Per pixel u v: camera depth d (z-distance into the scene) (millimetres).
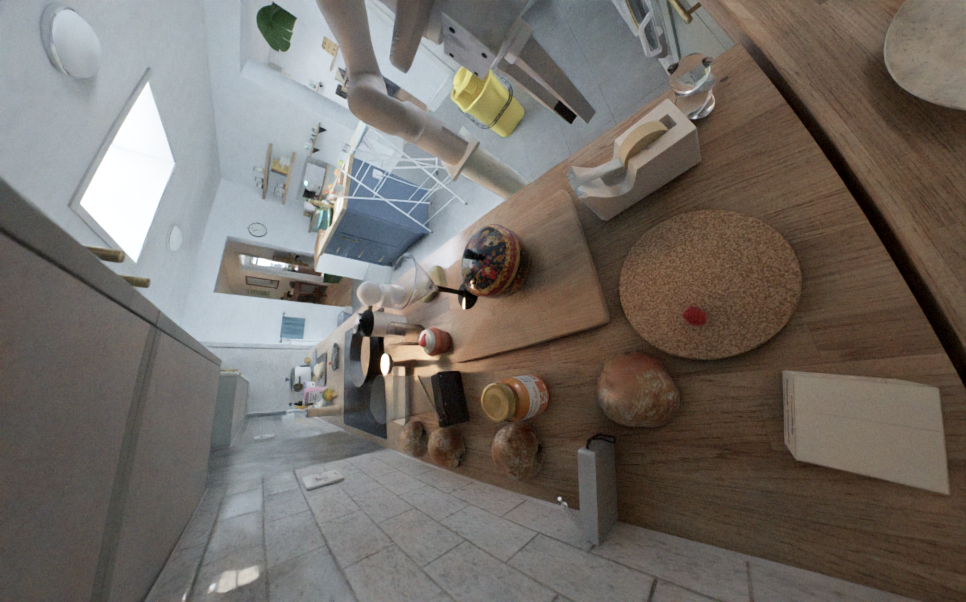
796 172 226
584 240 397
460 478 547
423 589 238
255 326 3392
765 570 199
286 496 480
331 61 5289
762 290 232
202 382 415
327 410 1296
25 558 95
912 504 153
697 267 279
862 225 190
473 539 320
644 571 227
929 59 160
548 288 429
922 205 166
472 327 560
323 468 658
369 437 988
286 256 4942
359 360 1119
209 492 499
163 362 237
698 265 279
